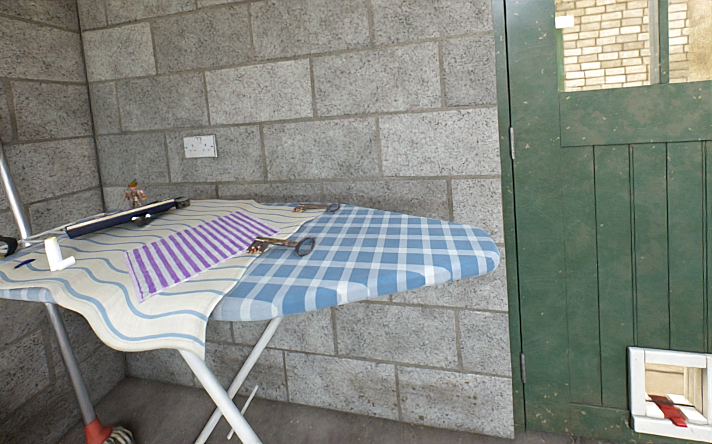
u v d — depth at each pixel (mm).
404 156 769
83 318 935
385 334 821
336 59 792
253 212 665
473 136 727
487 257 399
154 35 919
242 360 936
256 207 698
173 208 749
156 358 1019
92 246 541
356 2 767
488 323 753
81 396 732
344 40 782
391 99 767
